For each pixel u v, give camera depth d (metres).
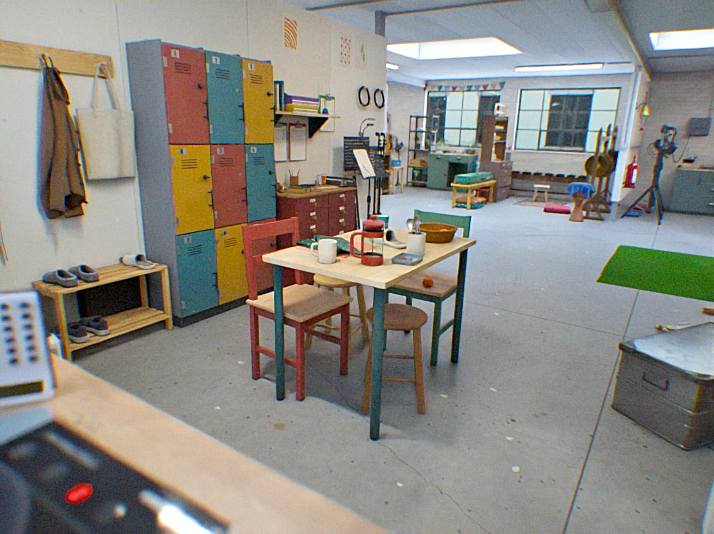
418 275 2.955
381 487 1.814
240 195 3.384
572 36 6.084
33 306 0.664
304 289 2.630
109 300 3.208
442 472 1.905
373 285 1.877
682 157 9.118
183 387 2.466
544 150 10.523
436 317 2.697
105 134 2.784
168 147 2.867
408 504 1.735
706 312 3.770
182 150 2.928
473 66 9.013
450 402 2.404
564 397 2.483
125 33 2.869
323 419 2.230
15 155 2.501
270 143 3.569
